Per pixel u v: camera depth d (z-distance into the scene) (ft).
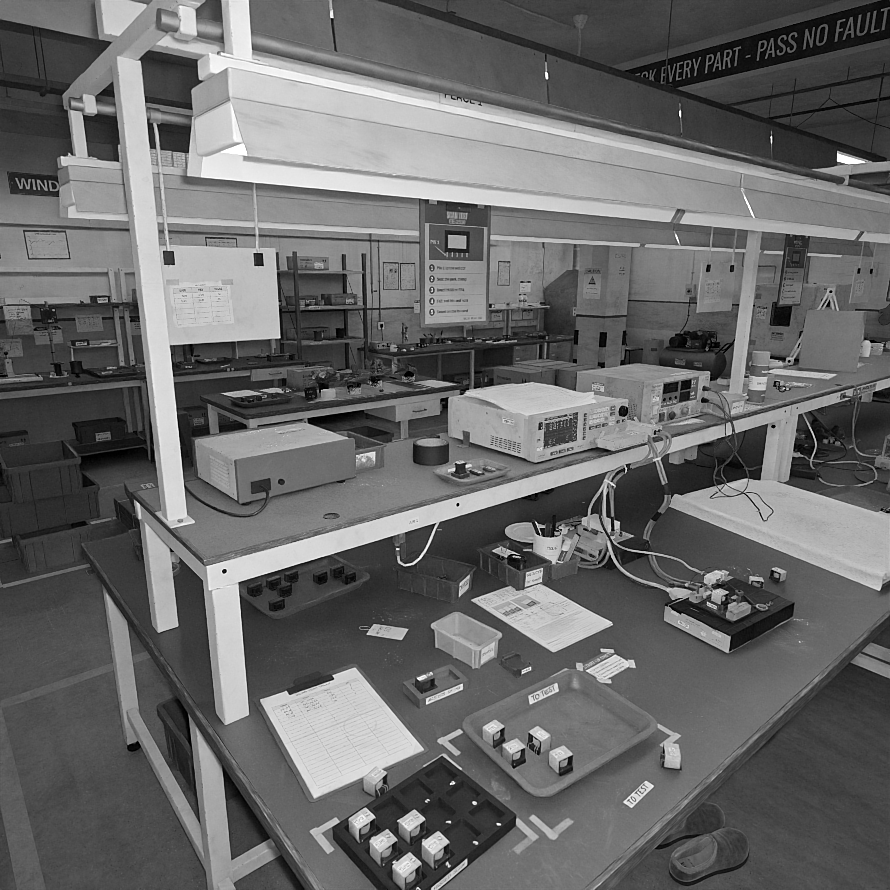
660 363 31.983
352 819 3.213
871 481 8.877
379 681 4.523
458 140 3.105
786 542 6.657
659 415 6.981
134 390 19.858
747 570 6.257
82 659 8.987
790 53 15.225
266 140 2.447
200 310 5.166
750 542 6.914
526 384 6.726
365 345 23.299
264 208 5.503
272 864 5.890
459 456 5.917
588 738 3.969
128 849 6.035
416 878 2.975
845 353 11.236
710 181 4.561
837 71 19.296
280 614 5.233
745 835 6.064
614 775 3.685
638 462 6.333
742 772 7.013
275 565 4.066
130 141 3.716
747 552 6.664
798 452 10.185
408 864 2.969
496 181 3.169
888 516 7.330
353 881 3.035
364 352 23.417
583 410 5.892
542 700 4.302
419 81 3.757
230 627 3.952
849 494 8.422
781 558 6.527
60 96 17.377
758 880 5.762
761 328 26.893
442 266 5.388
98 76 3.981
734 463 9.531
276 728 4.029
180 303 5.058
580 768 3.727
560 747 3.727
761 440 11.194
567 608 5.514
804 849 6.076
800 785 6.838
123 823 6.319
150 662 8.927
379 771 3.556
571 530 6.783
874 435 11.591
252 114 2.449
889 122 24.667
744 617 5.054
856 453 9.541
